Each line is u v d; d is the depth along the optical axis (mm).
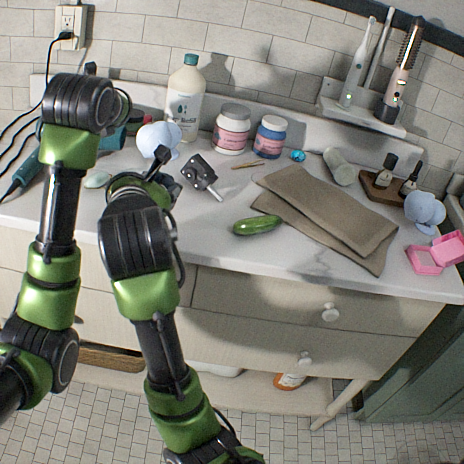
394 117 847
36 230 625
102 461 1051
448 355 932
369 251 712
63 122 417
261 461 455
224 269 696
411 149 959
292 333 816
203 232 680
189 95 820
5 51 832
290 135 964
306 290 723
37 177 705
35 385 395
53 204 437
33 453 1003
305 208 777
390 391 1145
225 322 800
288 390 1209
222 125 853
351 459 1205
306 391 1223
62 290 468
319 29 797
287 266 657
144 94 906
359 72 796
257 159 909
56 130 419
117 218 406
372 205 864
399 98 823
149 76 898
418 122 930
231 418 1274
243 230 674
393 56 819
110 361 1140
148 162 813
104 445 1096
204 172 737
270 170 883
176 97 826
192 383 476
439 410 1197
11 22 781
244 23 801
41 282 461
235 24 804
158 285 419
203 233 678
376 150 972
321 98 880
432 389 1087
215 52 853
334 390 1431
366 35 741
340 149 980
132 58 865
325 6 757
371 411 1228
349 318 775
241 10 780
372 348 850
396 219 843
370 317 772
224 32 818
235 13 785
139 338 449
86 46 839
